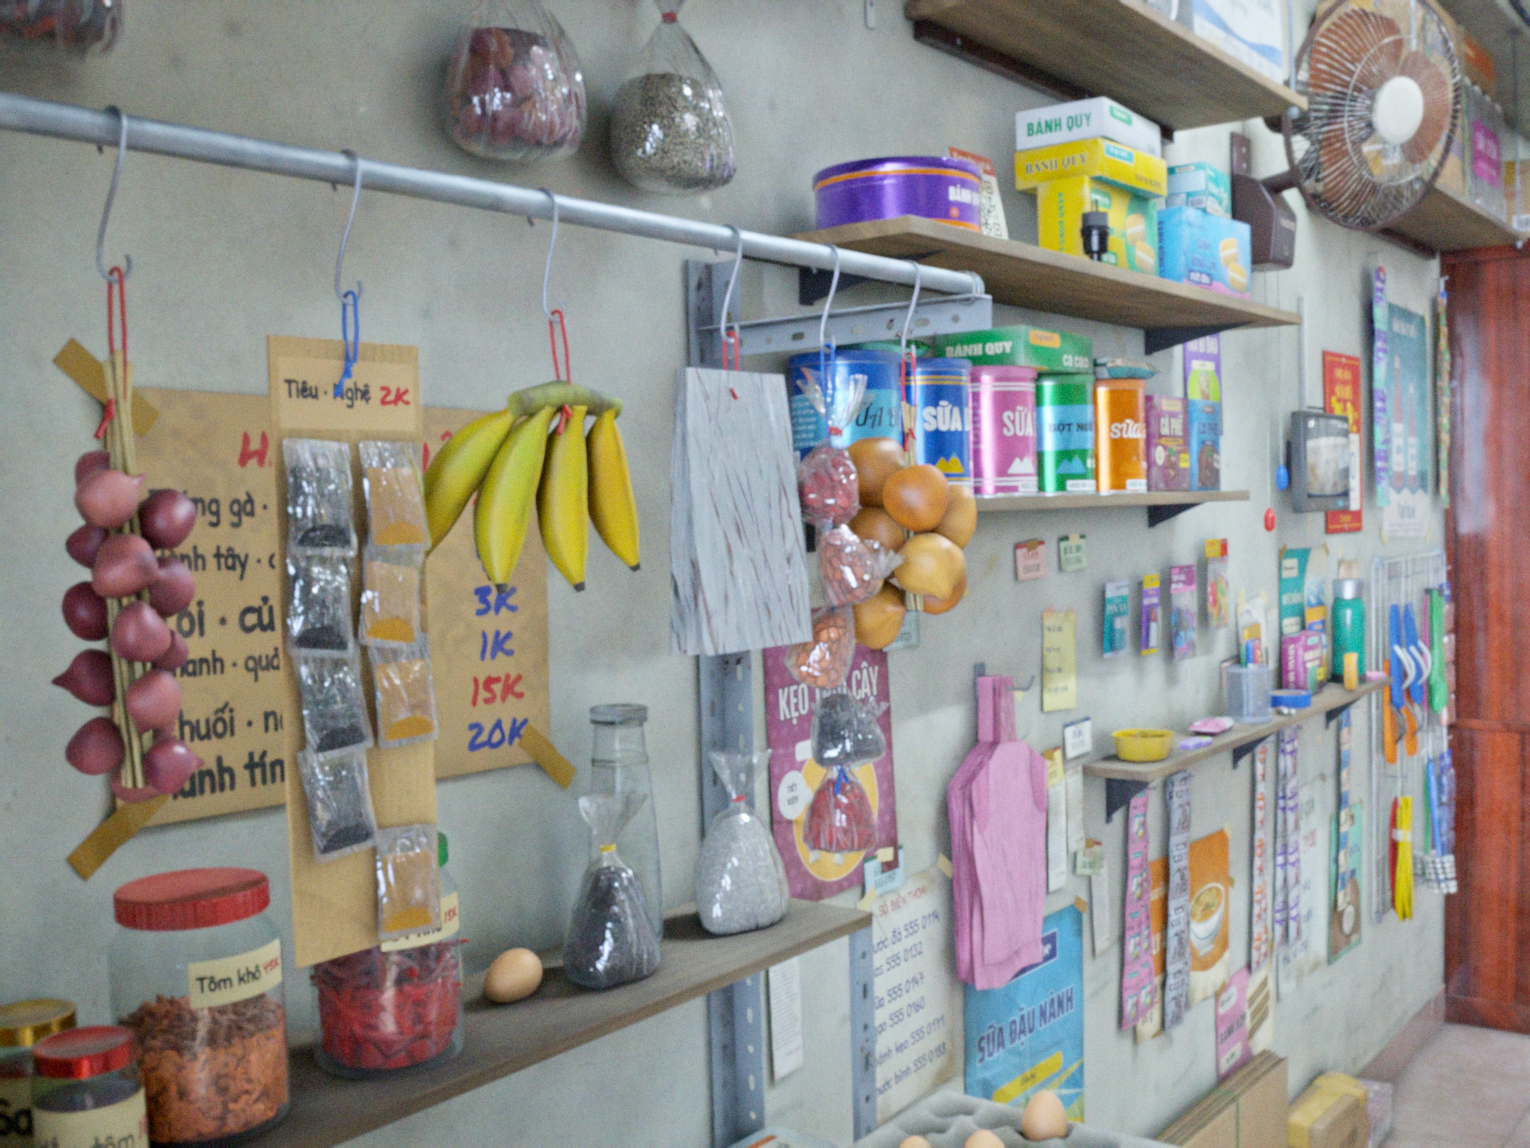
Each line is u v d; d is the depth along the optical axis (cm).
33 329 104.6
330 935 86.6
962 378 179.2
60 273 106.1
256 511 118.6
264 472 119.2
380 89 128.1
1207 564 267.1
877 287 188.1
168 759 74.7
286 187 120.9
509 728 139.9
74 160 106.8
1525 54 395.2
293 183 121.4
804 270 175.4
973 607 207.1
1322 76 257.9
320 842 84.9
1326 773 328.0
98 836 108.7
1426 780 373.9
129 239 110.3
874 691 187.8
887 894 190.6
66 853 106.8
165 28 112.2
